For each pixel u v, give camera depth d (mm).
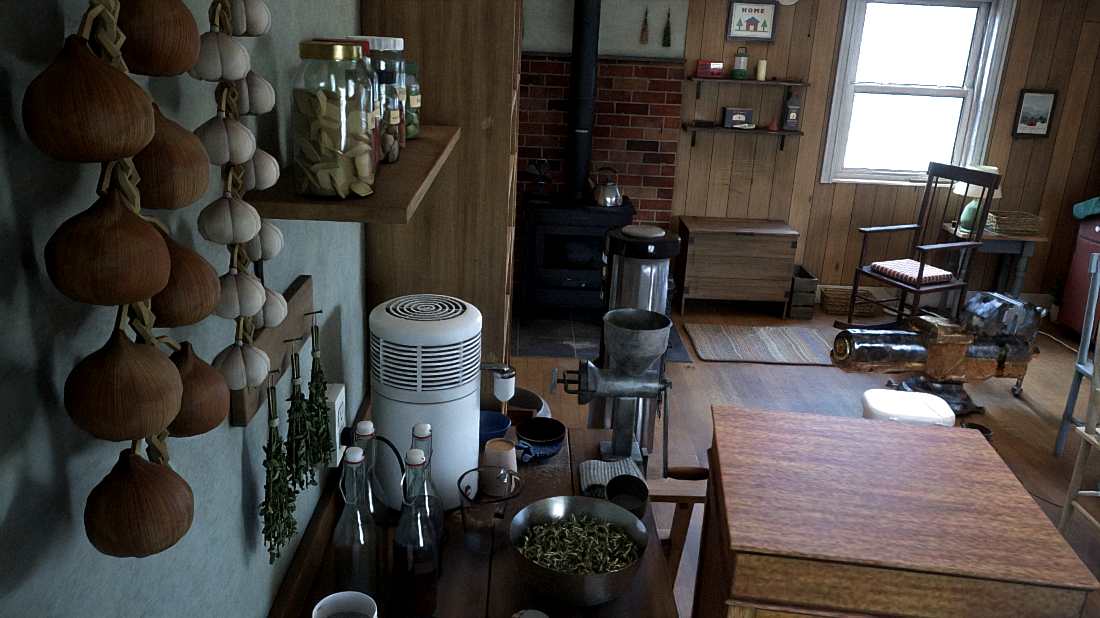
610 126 5459
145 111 529
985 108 5509
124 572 741
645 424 3248
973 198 5701
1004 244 5525
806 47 5374
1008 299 4299
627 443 1787
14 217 561
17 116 560
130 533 587
